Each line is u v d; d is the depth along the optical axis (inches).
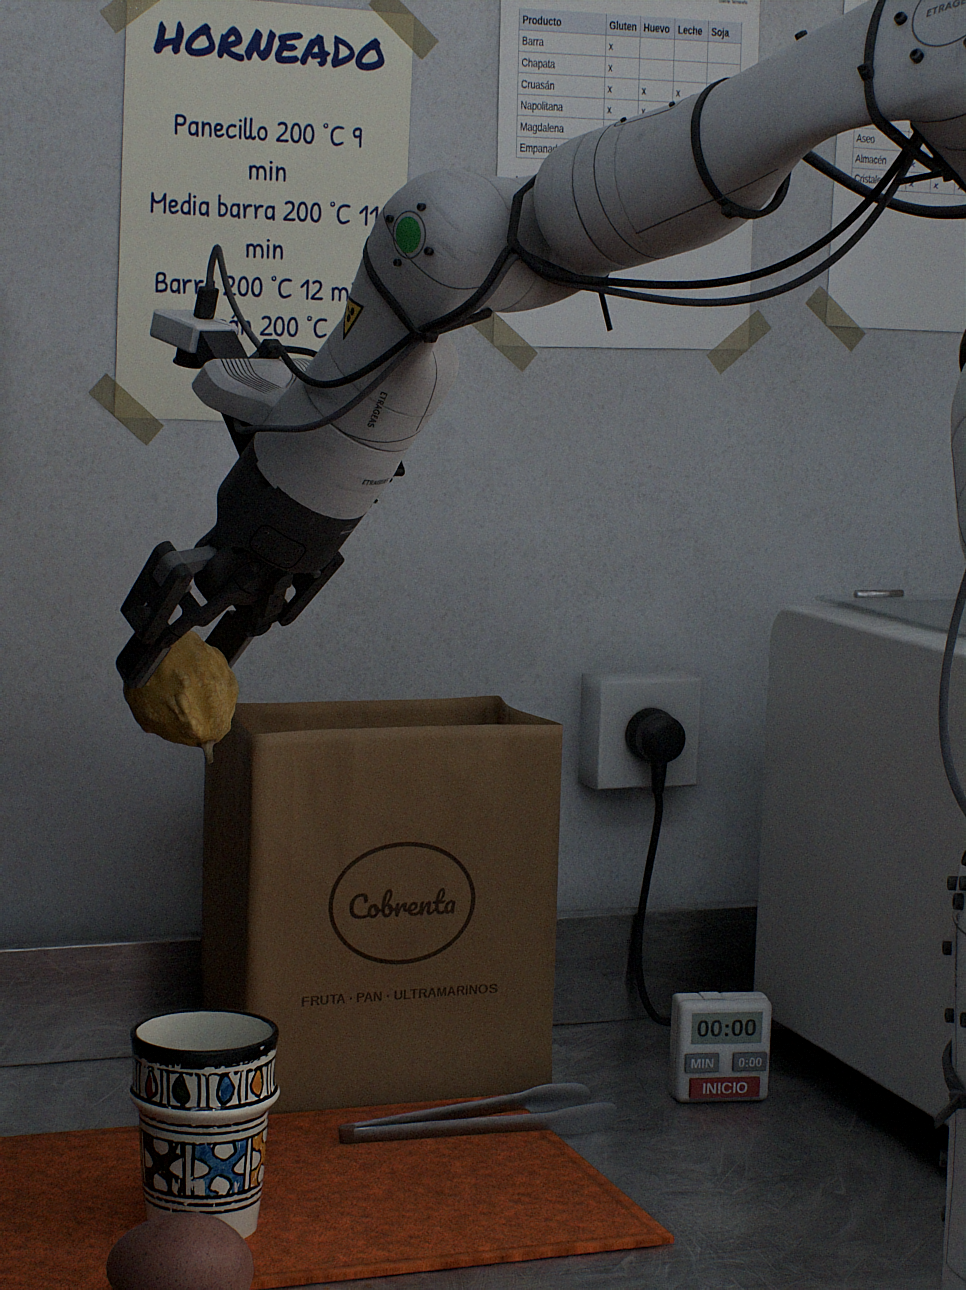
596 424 73.95
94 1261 54.14
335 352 51.41
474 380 72.43
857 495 77.32
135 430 69.17
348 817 64.55
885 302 76.67
